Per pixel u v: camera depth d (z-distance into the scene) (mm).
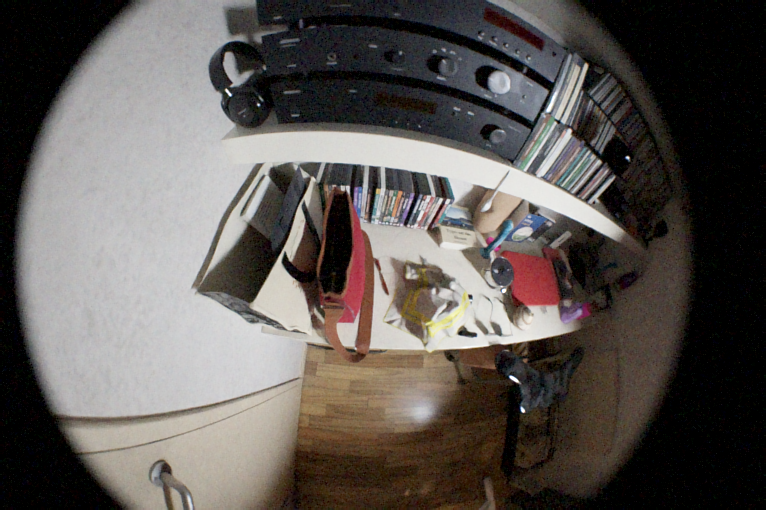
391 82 214
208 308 314
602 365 517
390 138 281
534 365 1007
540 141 219
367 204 680
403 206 669
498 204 630
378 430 960
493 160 280
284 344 795
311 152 315
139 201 146
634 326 352
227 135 287
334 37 152
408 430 957
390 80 222
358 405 1043
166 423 140
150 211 168
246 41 215
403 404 1048
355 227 492
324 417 993
